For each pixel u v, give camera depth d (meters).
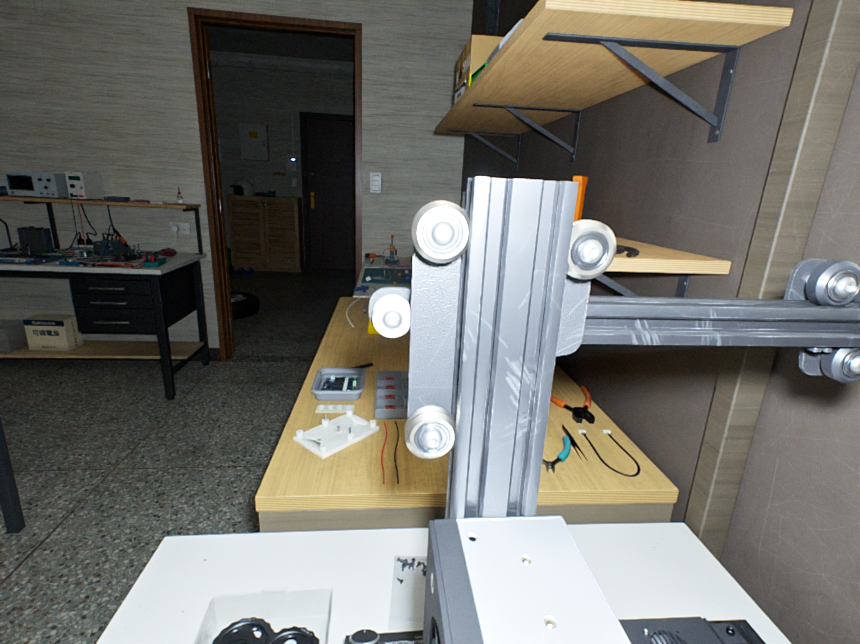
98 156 2.735
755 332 0.229
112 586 1.409
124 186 2.792
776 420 0.567
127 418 2.367
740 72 0.637
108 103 2.663
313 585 0.526
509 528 0.207
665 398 0.786
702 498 0.627
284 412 2.496
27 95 2.619
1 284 2.890
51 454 2.044
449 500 0.225
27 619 1.301
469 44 1.386
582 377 1.111
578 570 0.186
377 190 2.921
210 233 2.904
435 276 0.201
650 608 0.519
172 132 2.732
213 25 4.814
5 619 1.300
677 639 0.442
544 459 0.778
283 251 6.269
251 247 6.211
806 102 0.486
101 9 2.537
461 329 0.200
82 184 2.589
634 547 0.606
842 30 0.463
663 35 0.606
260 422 2.382
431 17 2.684
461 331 0.200
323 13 2.630
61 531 1.614
